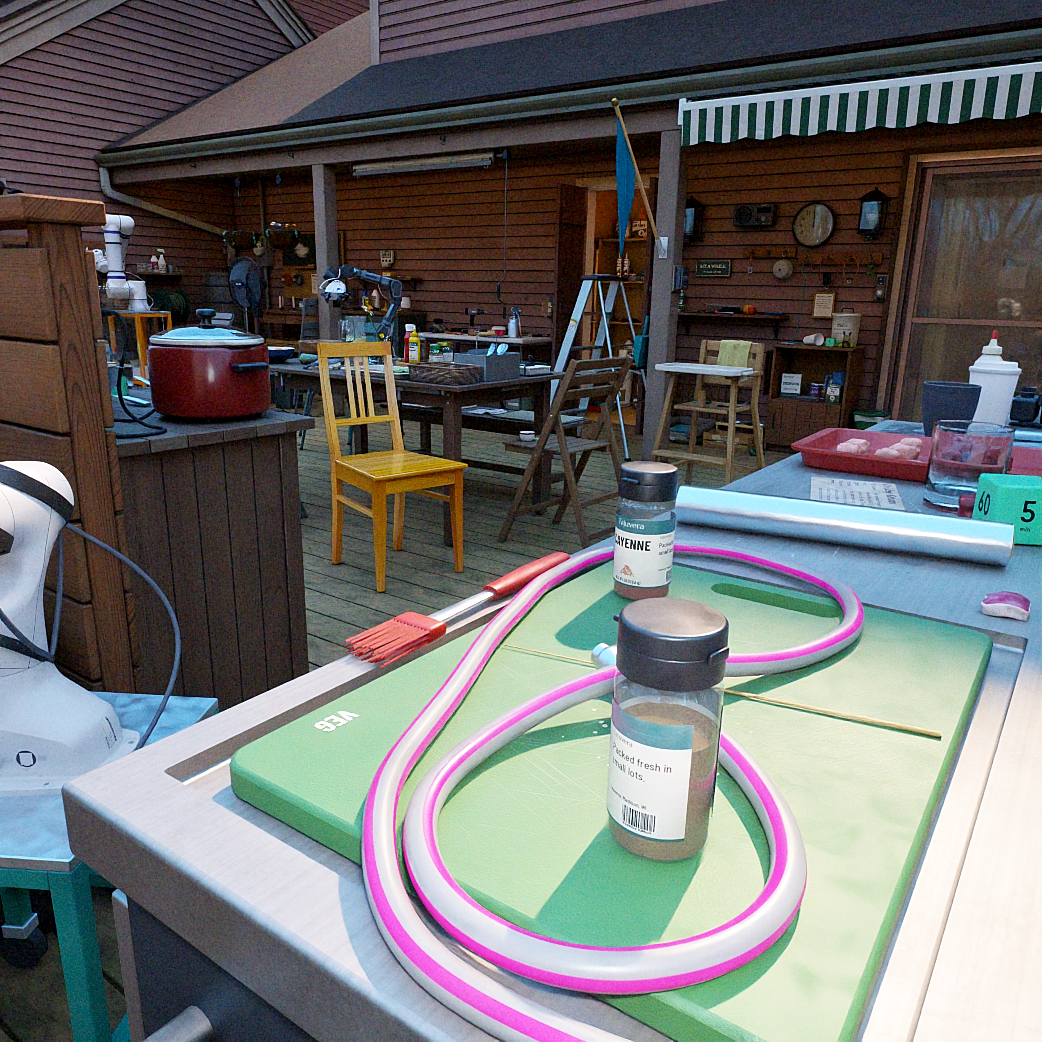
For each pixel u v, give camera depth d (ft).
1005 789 1.320
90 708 3.530
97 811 1.220
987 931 1.020
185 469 5.128
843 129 14.485
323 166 22.570
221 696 5.654
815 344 19.711
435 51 24.293
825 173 19.894
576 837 1.147
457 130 19.685
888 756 1.370
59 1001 4.397
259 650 5.855
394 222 27.900
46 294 4.122
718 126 15.682
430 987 0.888
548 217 24.470
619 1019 0.931
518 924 1.000
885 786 1.285
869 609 2.020
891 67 14.062
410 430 22.451
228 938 1.064
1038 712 1.571
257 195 31.505
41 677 3.457
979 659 1.751
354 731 1.408
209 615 5.460
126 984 1.386
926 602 2.132
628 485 1.967
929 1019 0.893
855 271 19.931
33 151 26.321
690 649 1.005
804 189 20.240
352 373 12.526
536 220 24.713
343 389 12.950
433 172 26.432
